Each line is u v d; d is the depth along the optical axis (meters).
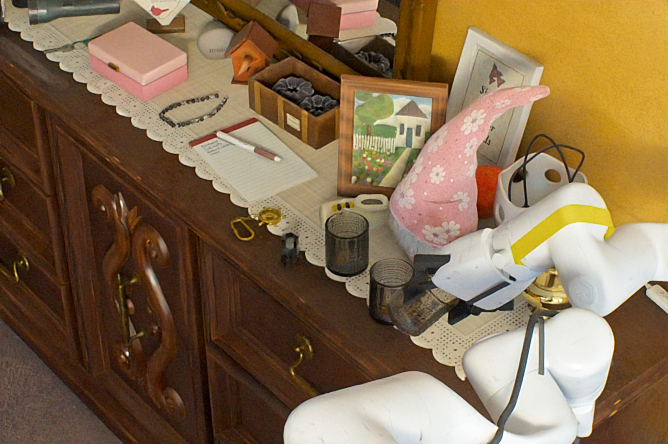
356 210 2.251
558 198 1.696
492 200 2.246
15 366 3.157
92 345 2.925
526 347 1.494
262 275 2.207
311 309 2.143
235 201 2.333
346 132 2.285
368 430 1.317
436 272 1.839
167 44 2.586
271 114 2.485
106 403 2.997
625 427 2.122
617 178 2.240
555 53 2.232
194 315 2.488
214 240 2.276
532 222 1.724
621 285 1.677
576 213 1.680
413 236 2.156
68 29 2.737
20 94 2.665
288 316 2.205
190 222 2.313
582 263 1.680
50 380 3.124
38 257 2.950
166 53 2.564
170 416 2.783
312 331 2.171
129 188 2.468
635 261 1.702
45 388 3.106
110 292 2.753
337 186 2.329
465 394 2.005
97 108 2.537
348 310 2.138
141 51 2.570
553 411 1.486
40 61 2.655
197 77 2.606
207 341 2.522
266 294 2.235
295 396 2.327
